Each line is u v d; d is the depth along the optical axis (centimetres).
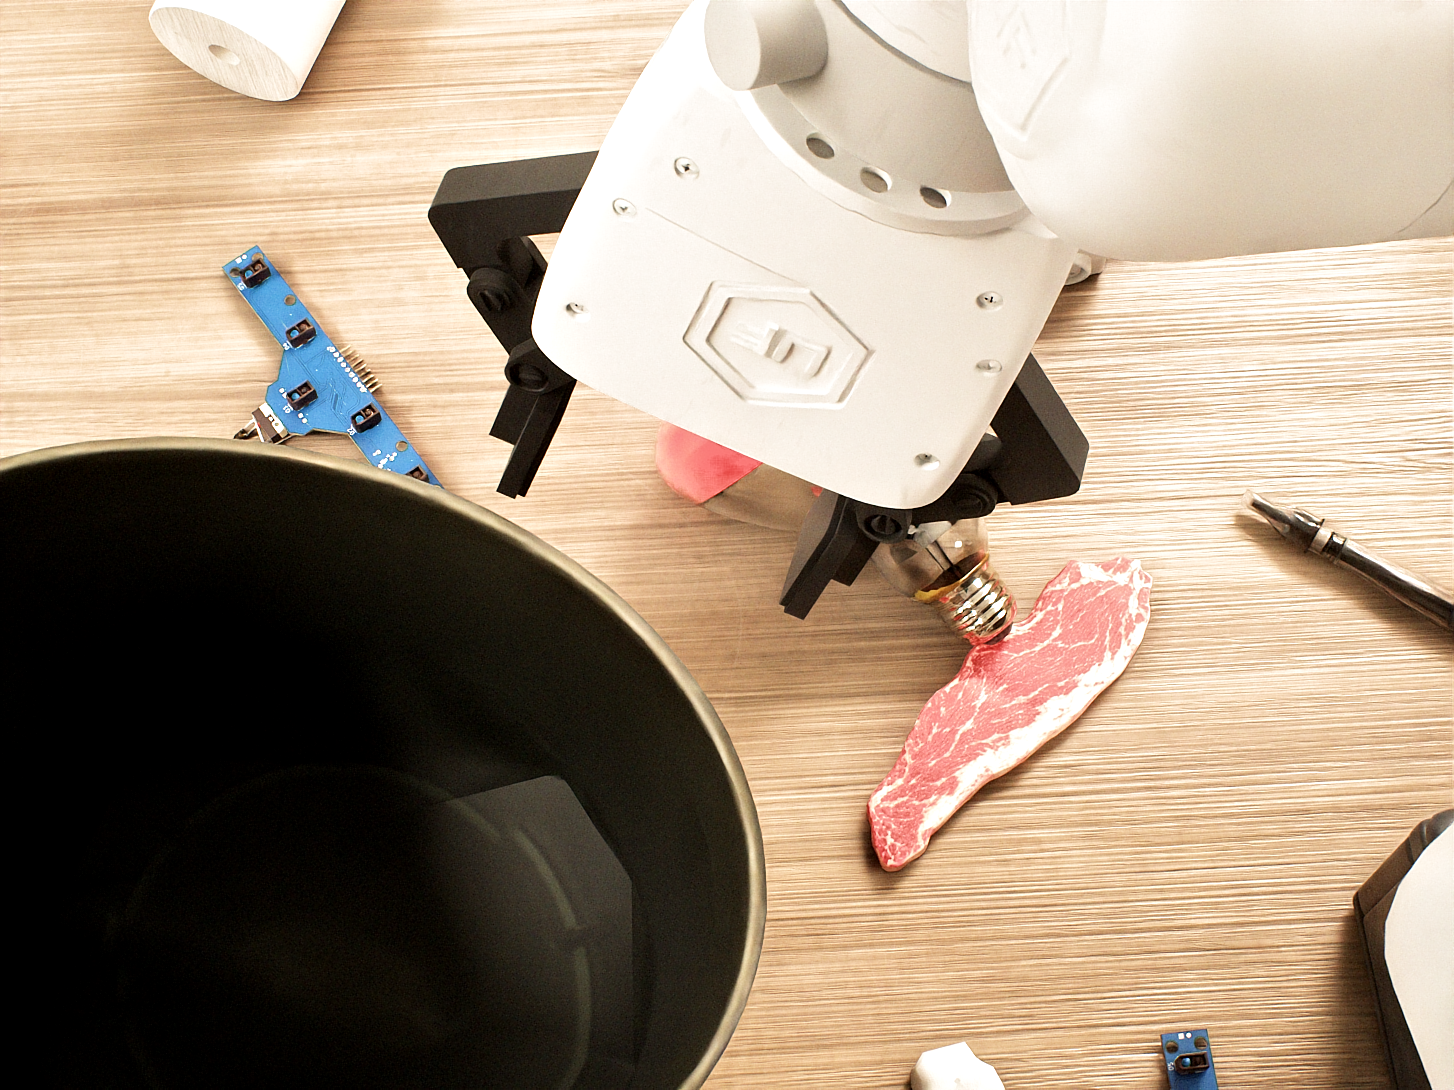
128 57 109.3
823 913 97.9
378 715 86.9
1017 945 97.5
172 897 89.0
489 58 109.0
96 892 89.2
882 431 60.7
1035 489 64.4
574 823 87.4
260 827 88.5
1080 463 63.9
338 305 105.8
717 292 58.5
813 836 98.8
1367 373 104.1
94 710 85.1
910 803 98.2
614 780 82.3
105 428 104.3
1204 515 102.4
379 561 77.3
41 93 108.9
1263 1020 96.5
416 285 106.0
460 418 104.2
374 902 88.3
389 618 81.6
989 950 97.4
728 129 55.2
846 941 97.6
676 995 80.4
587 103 108.3
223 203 107.2
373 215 106.9
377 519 74.1
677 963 81.0
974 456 64.9
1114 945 97.4
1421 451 103.0
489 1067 87.7
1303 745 99.6
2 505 73.3
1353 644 100.7
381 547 76.1
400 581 78.3
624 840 85.7
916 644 101.0
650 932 86.6
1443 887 38.0
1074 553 102.0
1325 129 40.7
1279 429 103.4
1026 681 99.4
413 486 71.5
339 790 88.1
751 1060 96.4
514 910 87.9
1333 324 104.7
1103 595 100.5
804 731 100.1
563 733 83.3
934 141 52.3
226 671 86.5
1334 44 40.1
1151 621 101.1
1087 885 98.1
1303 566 101.7
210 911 88.9
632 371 61.3
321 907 88.5
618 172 57.2
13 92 108.9
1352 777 99.2
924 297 57.1
